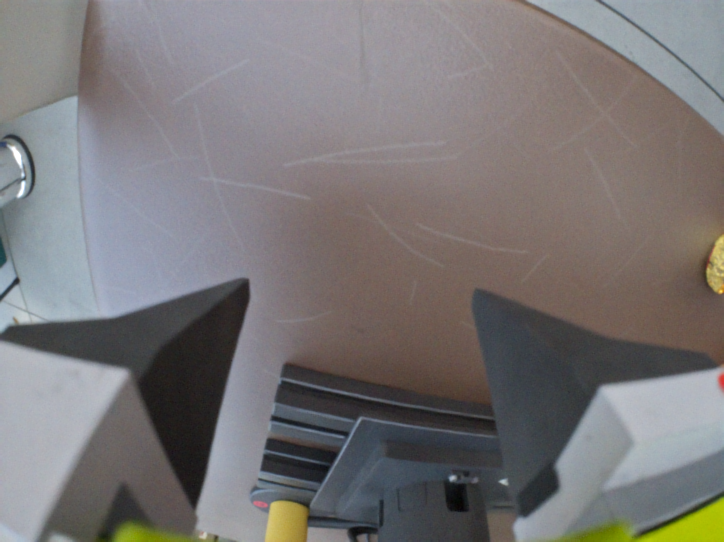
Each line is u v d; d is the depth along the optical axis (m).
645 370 0.051
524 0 0.150
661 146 0.179
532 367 0.067
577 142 0.185
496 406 0.082
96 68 0.162
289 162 0.199
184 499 0.055
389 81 0.174
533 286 0.240
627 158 0.186
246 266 0.237
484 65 0.166
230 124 0.187
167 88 0.174
